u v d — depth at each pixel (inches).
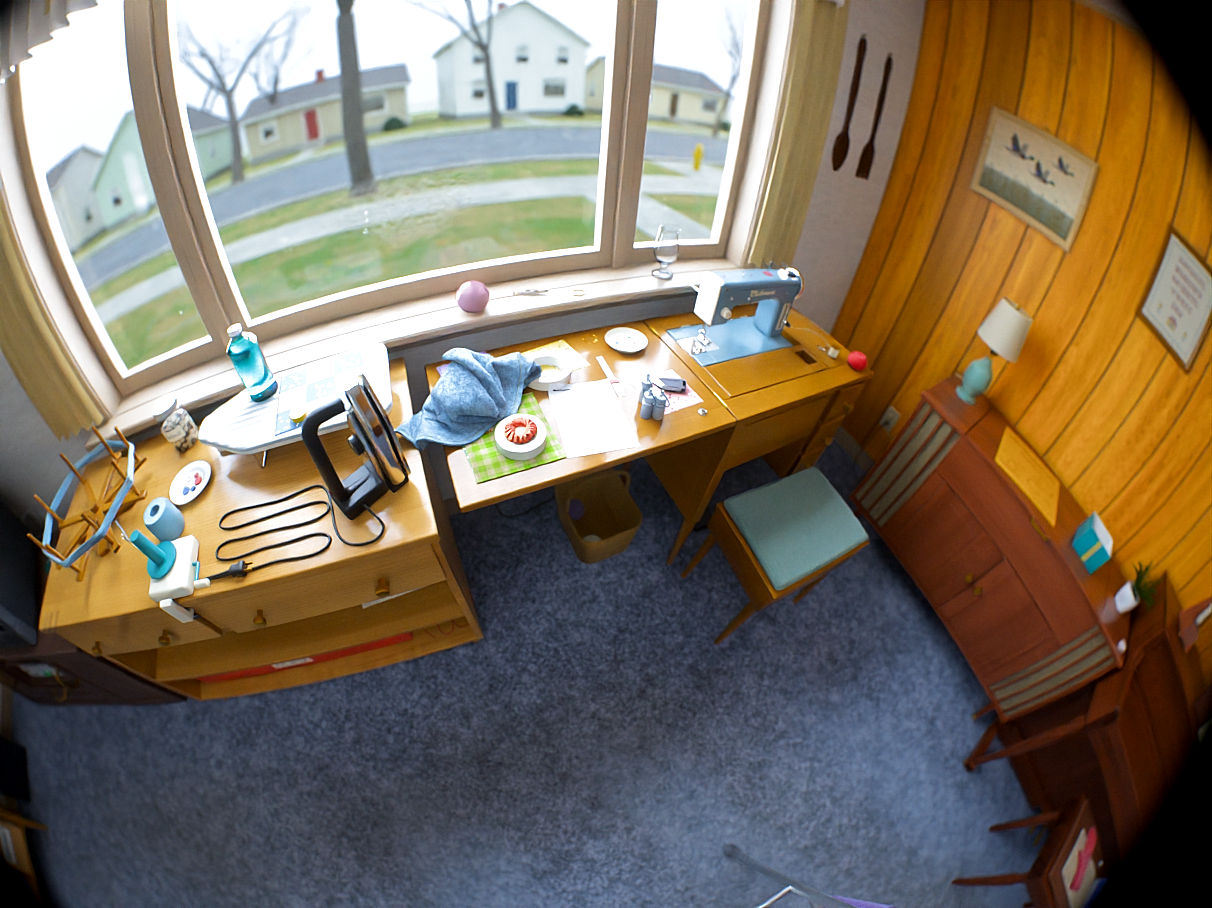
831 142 39.50
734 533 40.15
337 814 30.48
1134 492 17.82
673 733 40.49
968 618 36.49
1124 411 19.22
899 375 57.83
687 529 48.89
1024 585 28.36
